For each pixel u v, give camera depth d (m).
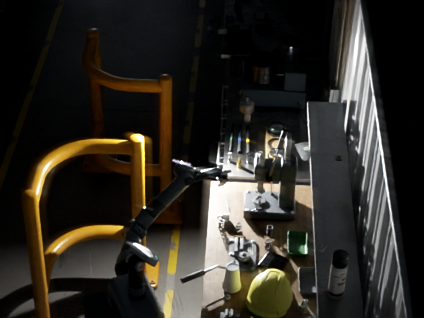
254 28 6.619
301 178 5.370
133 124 7.241
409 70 6.390
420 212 3.346
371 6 4.458
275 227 5.050
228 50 6.391
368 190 4.251
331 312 3.838
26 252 6.150
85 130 7.169
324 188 4.433
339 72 5.482
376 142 4.026
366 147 4.346
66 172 6.782
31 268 5.233
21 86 7.596
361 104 4.615
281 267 4.804
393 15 8.599
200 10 8.589
